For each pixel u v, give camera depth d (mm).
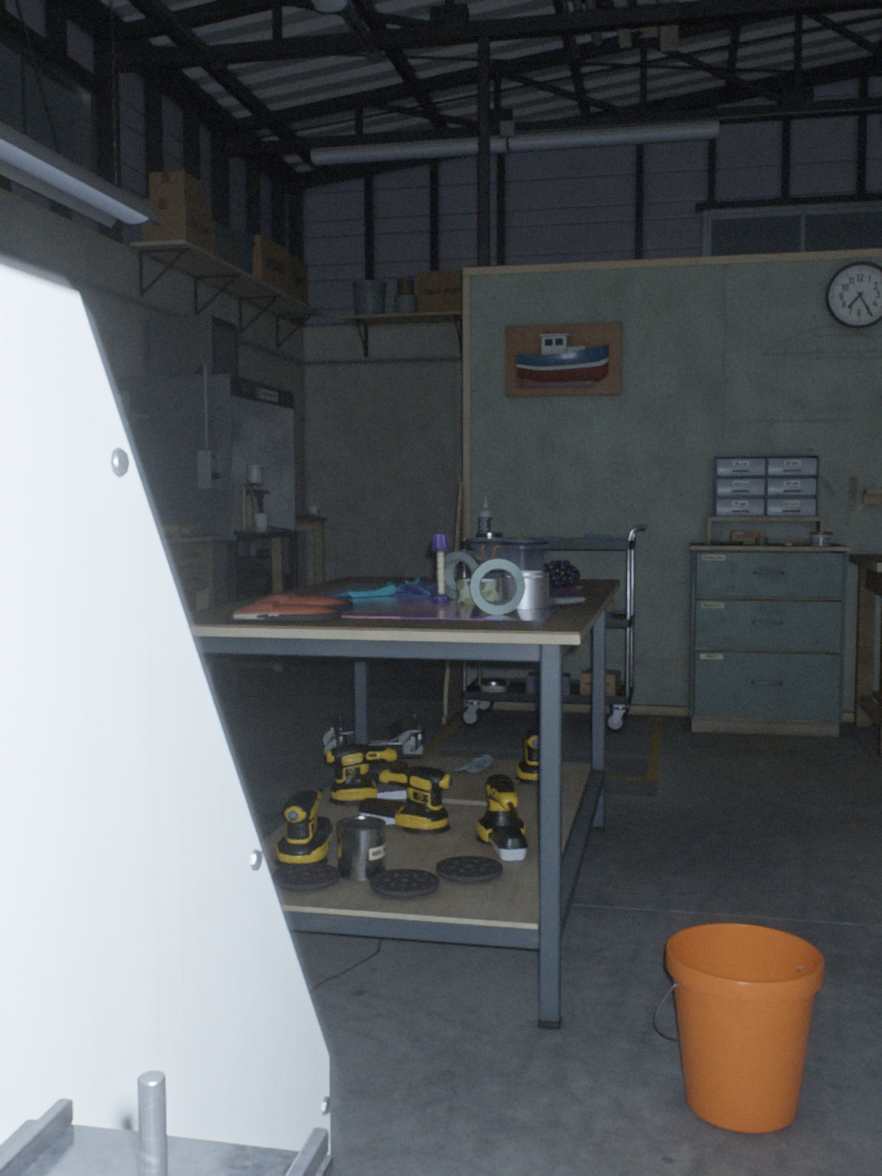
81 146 5751
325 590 3170
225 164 7359
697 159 8246
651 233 8354
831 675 4956
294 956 454
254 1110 413
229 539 5908
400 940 2704
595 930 2764
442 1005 2353
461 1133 1875
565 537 5568
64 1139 256
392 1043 2188
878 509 5258
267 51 5695
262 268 7201
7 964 258
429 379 8679
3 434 254
